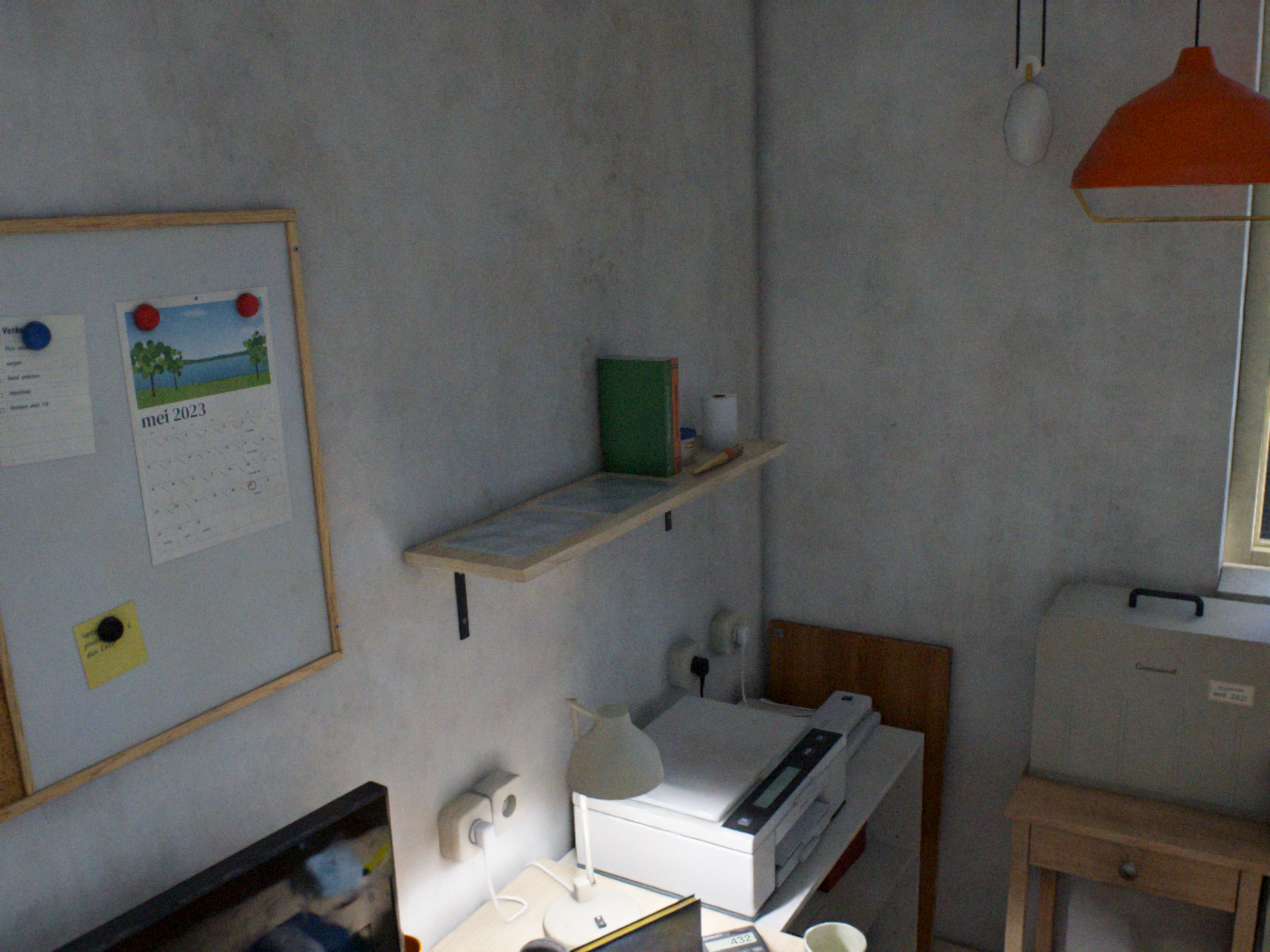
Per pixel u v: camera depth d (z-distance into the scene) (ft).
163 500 4.099
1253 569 7.530
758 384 8.620
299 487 4.672
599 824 6.355
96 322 3.803
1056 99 7.114
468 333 5.590
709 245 7.724
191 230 4.100
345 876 4.384
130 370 3.932
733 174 7.944
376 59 4.874
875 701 8.637
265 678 4.599
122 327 3.889
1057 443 7.603
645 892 6.063
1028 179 7.316
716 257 7.830
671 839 6.104
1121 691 6.809
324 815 4.313
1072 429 7.530
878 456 8.302
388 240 5.046
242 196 4.330
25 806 3.701
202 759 4.401
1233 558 7.685
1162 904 7.922
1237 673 6.431
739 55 7.865
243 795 4.597
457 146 5.389
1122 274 7.147
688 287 7.517
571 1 6.081
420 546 5.364
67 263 3.690
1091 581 7.689
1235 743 6.517
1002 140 7.345
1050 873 8.087
